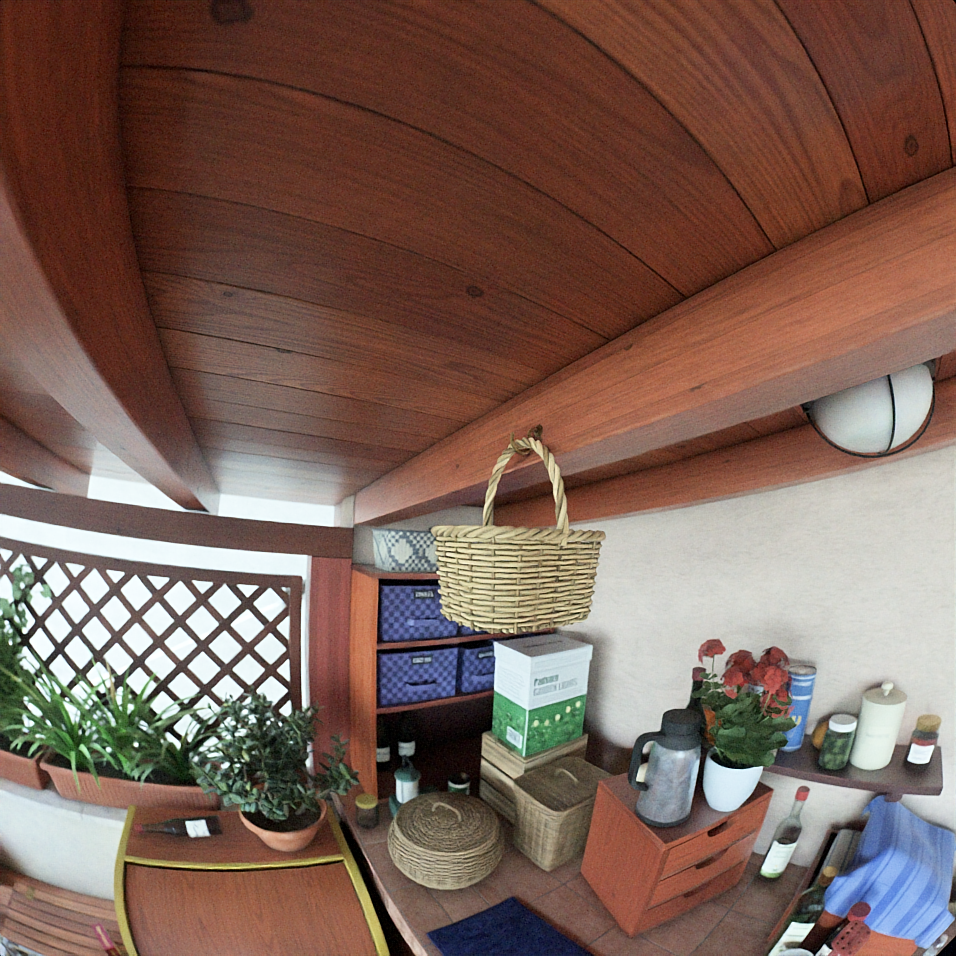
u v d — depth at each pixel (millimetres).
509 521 1597
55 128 68
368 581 1129
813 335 232
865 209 168
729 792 493
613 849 578
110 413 320
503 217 271
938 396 382
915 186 116
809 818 473
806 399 299
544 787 813
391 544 1165
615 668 1167
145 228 224
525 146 206
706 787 543
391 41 129
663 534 1107
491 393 597
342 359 486
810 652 650
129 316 275
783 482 705
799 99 115
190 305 340
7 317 134
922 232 125
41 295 133
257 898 474
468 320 412
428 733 1390
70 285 155
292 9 97
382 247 301
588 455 504
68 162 96
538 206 258
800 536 738
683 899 428
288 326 404
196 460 809
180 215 225
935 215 108
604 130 186
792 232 230
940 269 119
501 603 396
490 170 227
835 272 207
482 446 668
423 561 1212
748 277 284
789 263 245
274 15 97
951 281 113
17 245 91
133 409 343
